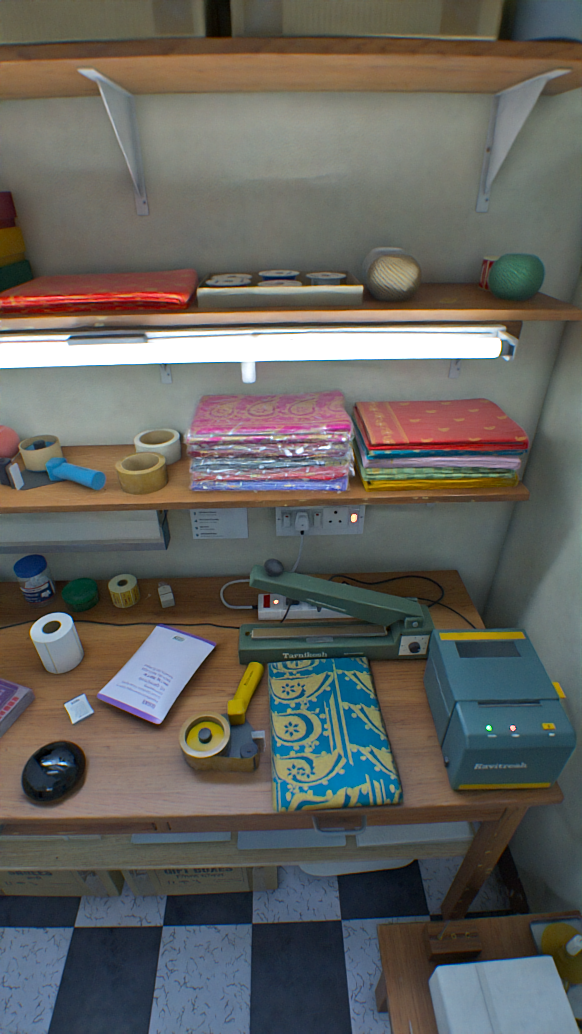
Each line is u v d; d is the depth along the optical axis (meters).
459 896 1.199
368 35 0.586
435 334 0.774
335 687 1.033
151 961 1.257
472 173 0.893
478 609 1.528
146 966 1.248
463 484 0.986
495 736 0.801
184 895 1.385
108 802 0.866
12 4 0.557
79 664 1.124
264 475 0.968
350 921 1.330
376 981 1.220
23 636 1.195
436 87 0.783
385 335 0.773
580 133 0.860
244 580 1.354
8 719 0.982
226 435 0.961
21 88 0.728
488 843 1.025
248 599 1.300
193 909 1.357
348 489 0.991
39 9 0.561
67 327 0.770
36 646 1.063
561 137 0.864
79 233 0.929
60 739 0.968
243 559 1.387
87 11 0.565
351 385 1.116
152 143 0.854
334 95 0.824
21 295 0.762
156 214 0.916
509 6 0.761
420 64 0.638
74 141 0.847
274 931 1.313
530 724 0.814
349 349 0.729
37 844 1.177
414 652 1.090
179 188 0.894
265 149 0.865
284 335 0.768
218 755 0.893
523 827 1.282
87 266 0.961
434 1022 0.864
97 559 1.372
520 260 0.795
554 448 1.111
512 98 0.782
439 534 1.360
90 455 1.129
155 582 1.359
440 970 0.855
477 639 0.970
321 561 1.400
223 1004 1.185
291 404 1.019
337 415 0.955
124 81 0.714
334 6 0.571
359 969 1.241
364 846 1.167
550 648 1.146
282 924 1.326
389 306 0.794
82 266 0.961
